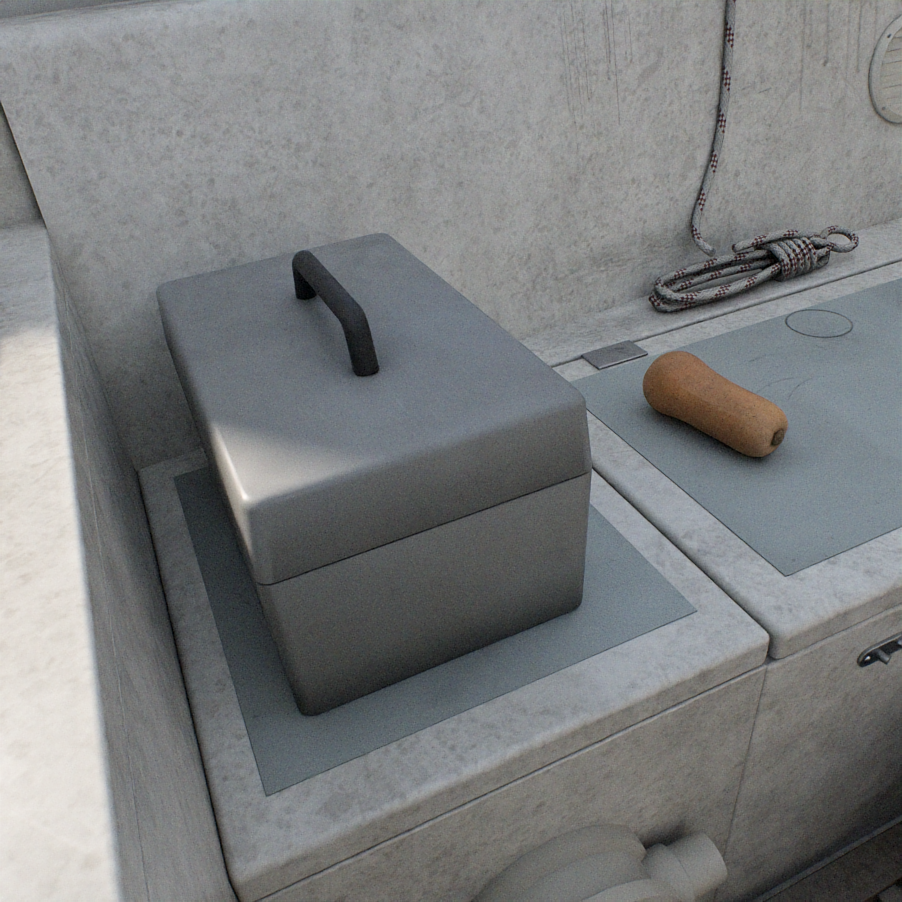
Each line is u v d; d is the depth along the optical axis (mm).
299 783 463
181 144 670
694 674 507
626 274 923
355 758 474
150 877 239
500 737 477
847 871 753
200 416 509
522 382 474
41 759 235
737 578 566
